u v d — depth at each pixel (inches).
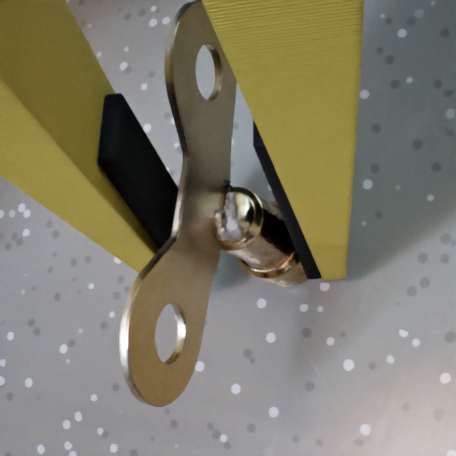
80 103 3.23
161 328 4.78
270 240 4.04
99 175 3.36
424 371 4.12
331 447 4.22
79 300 5.06
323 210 3.50
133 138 3.55
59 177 3.23
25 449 4.97
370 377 4.23
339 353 4.32
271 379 4.44
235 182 4.81
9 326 5.23
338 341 4.34
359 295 4.35
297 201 3.42
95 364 4.91
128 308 3.33
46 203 3.45
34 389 5.04
